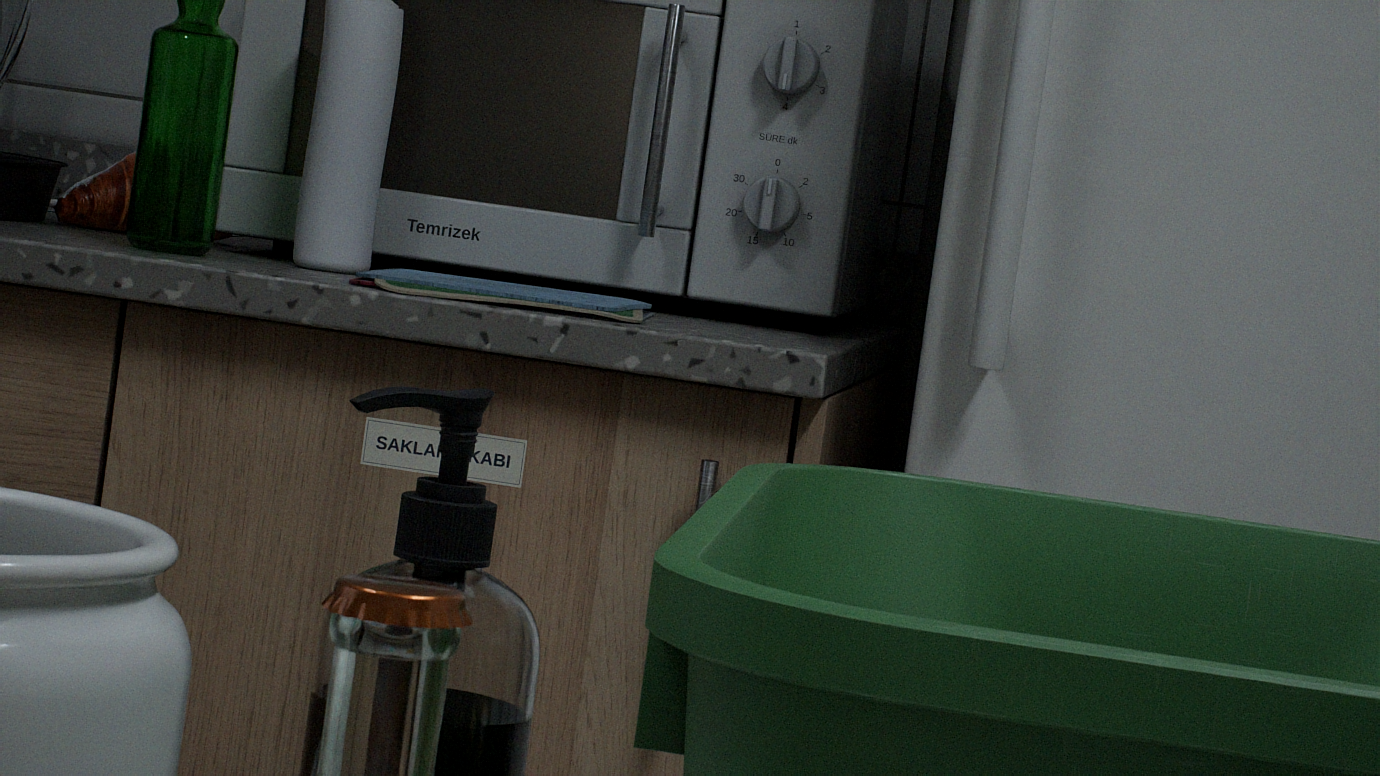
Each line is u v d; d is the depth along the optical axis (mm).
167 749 781
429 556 1022
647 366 2150
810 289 2365
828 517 1058
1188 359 2070
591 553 2199
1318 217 2057
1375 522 2058
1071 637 1070
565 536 2201
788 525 1041
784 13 2361
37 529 843
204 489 2233
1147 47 2068
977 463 2090
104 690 750
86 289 2199
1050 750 717
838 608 715
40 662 737
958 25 2737
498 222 2390
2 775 732
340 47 2314
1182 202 2068
